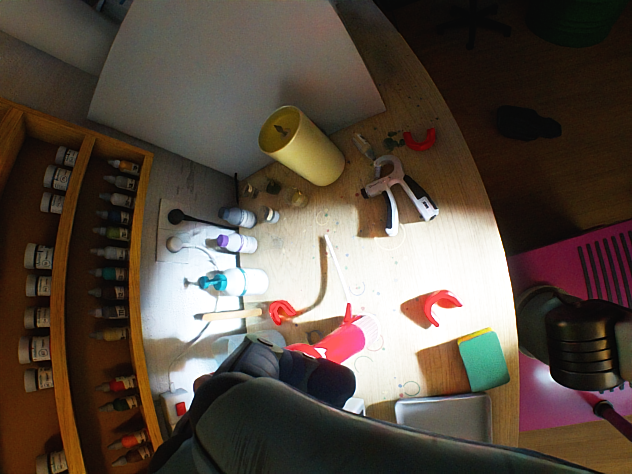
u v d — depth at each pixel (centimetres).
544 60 78.6
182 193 50.3
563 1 51.1
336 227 45.3
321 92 36.6
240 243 51.3
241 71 29.1
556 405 30.5
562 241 37.6
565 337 21.1
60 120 20.2
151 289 38.4
